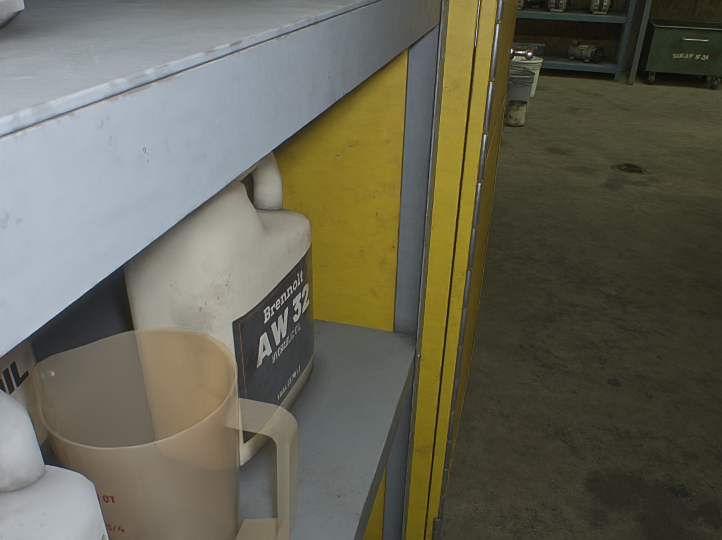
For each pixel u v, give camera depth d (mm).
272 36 194
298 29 215
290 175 694
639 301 1761
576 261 1972
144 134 135
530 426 1300
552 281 1853
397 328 716
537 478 1175
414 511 894
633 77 4379
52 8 233
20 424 276
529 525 1080
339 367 657
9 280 104
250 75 182
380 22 324
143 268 438
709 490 1156
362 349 686
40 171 107
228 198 431
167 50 155
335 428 576
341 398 613
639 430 1296
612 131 3326
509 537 1058
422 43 563
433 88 579
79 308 748
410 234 655
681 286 1842
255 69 185
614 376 1455
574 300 1758
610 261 1976
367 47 306
